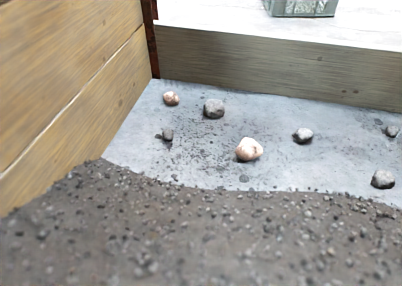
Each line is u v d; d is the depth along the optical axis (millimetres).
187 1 1775
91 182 656
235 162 814
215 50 976
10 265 377
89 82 696
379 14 1628
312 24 1518
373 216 629
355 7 1705
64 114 622
